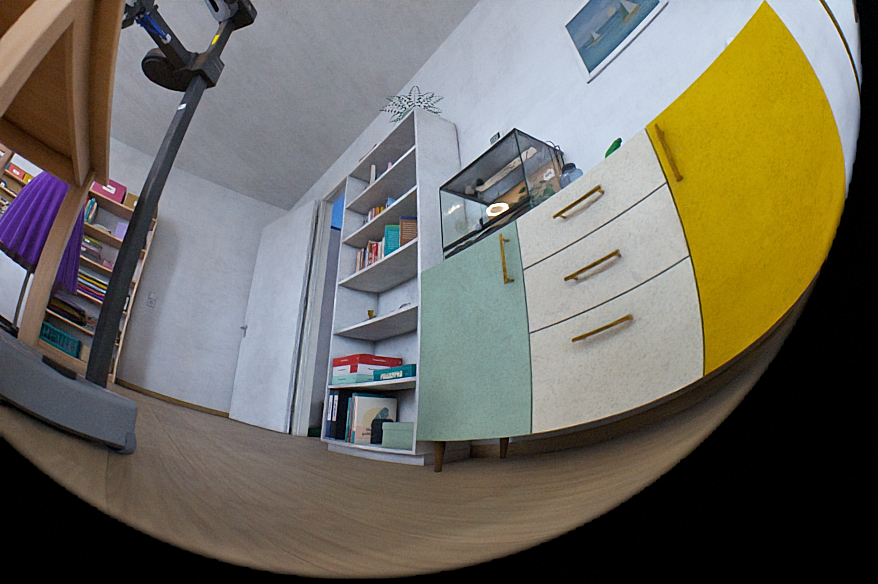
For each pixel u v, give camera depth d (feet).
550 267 2.889
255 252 13.706
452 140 7.351
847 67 0.939
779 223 1.120
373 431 4.420
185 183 14.078
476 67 7.960
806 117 1.136
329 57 10.292
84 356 7.310
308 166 13.417
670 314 1.652
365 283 6.903
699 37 3.456
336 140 12.407
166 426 3.360
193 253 12.470
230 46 10.261
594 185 2.881
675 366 1.328
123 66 11.016
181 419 4.860
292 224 12.786
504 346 2.825
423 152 6.748
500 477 1.765
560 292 2.654
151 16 3.401
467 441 3.423
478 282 3.565
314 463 3.028
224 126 12.393
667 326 1.615
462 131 7.487
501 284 3.286
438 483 1.917
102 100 2.463
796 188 1.067
